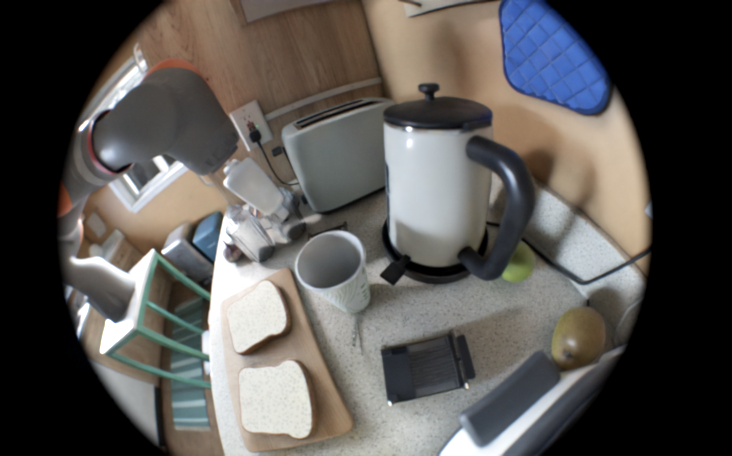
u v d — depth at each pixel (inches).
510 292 8.62
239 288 13.63
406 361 7.34
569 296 6.78
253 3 7.16
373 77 18.94
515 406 2.63
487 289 9.26
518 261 7.65
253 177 9.06
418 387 6.94
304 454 5.17
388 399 6.22
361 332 9.64
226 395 7.70
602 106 2.70
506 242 5.24
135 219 46.07
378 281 11.59
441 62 10.75
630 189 2.91
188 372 38.21
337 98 19.38
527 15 3.04
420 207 7.88
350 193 15.98
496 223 11.67
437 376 6.61
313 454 5.17
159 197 47.79
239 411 6.56
